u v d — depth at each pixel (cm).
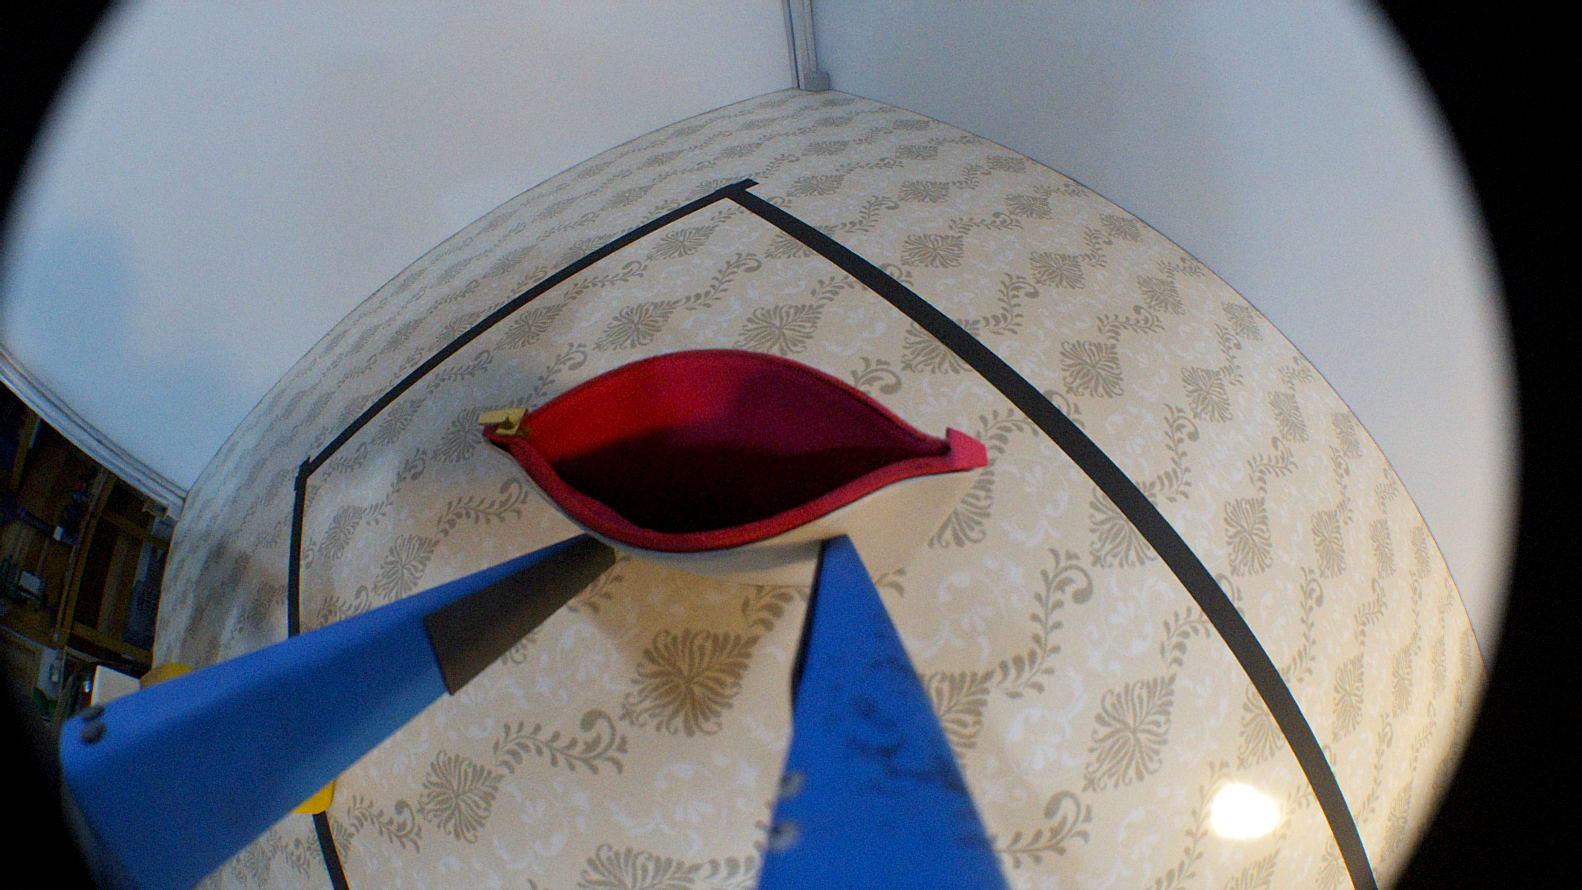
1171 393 18.2
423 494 23.2
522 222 41.1
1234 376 17.6
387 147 32.4
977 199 30.0
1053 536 16.1
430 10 23.9
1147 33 14.9
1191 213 21.8
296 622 19.7
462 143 37.8
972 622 15.1
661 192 37.6
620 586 18.4
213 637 20.0
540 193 45.1
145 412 24.3
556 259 34.3
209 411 33.3
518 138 41.4
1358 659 6.8
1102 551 15.2
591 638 17.3
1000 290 24.0
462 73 31.6
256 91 17.1
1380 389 10.0
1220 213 19.2
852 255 27.5
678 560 8.4
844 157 36.4
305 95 21.6
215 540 26.6
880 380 21.8
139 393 22.5
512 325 30.2
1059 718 12.4
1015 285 24.1
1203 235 21.7
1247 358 18.0
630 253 32.2
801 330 24.4
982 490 17.8
